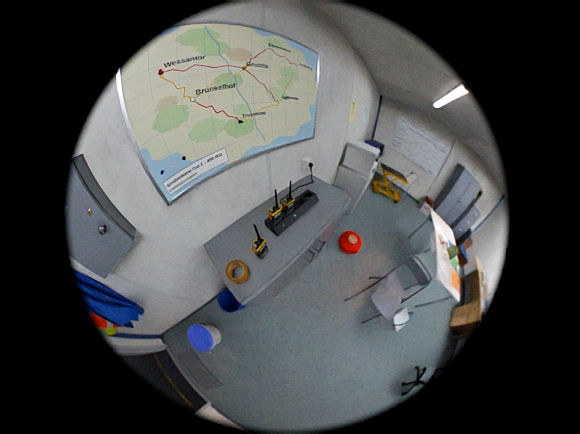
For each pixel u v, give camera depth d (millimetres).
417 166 1728
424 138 1165
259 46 135
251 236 646
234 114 343
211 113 276
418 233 1517
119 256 124
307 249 618
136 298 215
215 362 438
